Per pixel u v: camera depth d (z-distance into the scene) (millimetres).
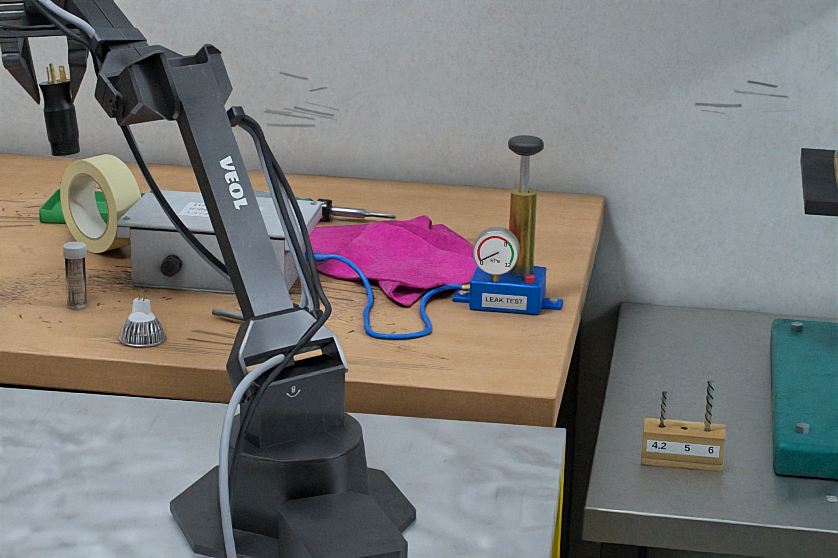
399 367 2011
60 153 2092
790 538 2023
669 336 2524
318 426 1696
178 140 2672
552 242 2405
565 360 2050
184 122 1716
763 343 2508
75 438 1870
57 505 1735
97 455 1835
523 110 2577
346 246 2294
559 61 2547
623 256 2623
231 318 2133
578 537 2775
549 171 2600
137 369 2014
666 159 2568
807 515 2045
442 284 2200
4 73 2680
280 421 1669
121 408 1940
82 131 2690
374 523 1599
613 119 2562
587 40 2532
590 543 2775
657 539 2048
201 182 1711
